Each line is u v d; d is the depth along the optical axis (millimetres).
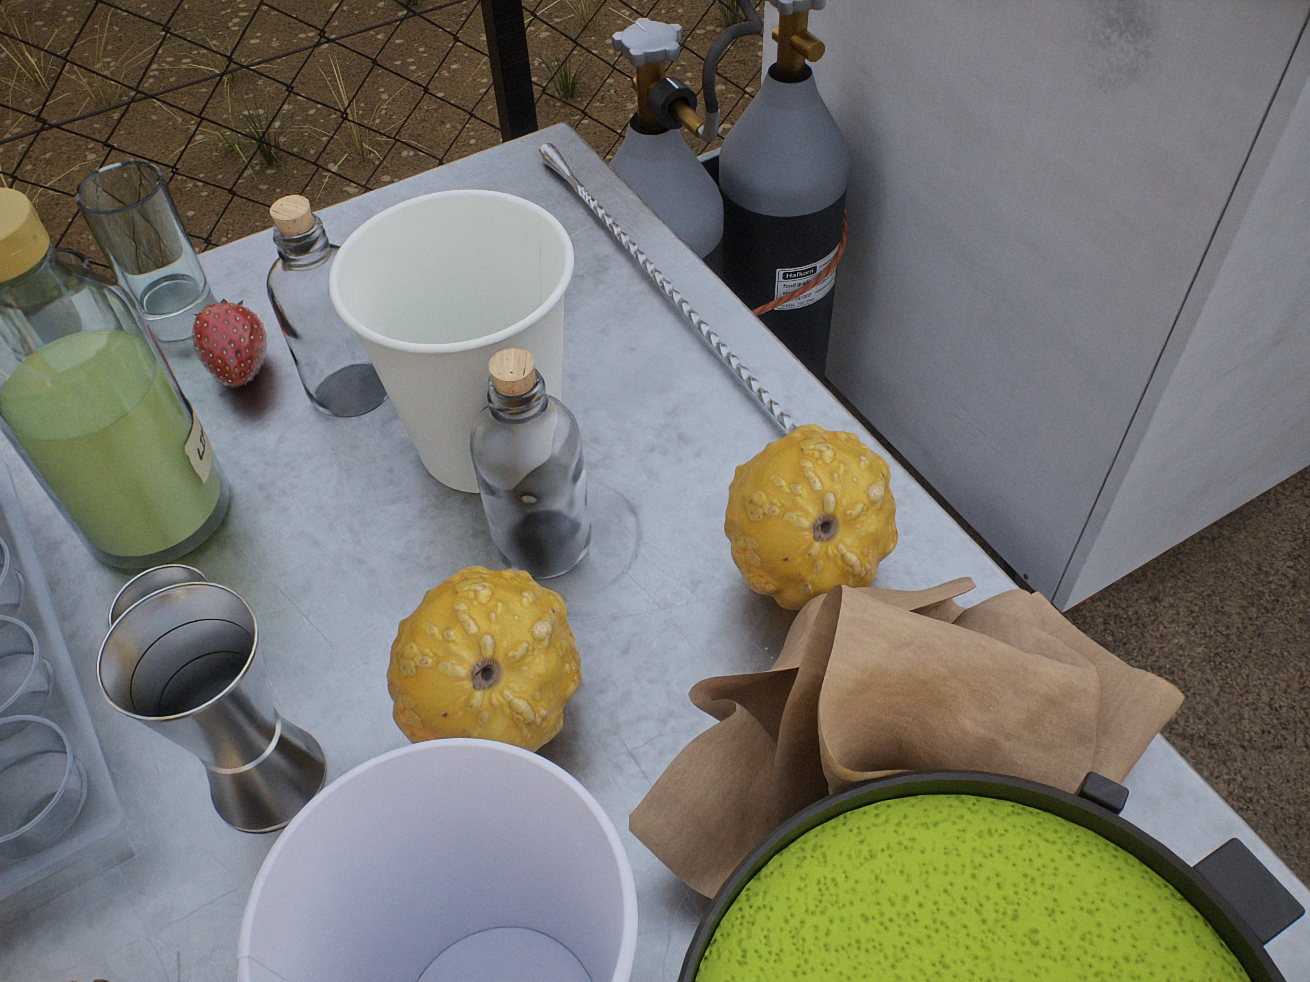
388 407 501
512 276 460
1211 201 868
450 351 384
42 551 457
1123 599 1454
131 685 333
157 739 403
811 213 1178
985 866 301
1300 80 764
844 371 1488
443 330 478
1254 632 1416
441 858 314
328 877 284
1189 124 856
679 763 349
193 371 520
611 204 586
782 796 338
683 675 412
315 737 401
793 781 344
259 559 451
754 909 297
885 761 340
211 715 317
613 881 267
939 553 441
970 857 303
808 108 1126
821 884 300
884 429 1460
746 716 355
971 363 1233
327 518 463
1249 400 1131
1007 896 296
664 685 409
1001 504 1298
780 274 1237
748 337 521
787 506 377
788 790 341
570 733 399
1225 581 1465
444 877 321
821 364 1391
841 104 1240
